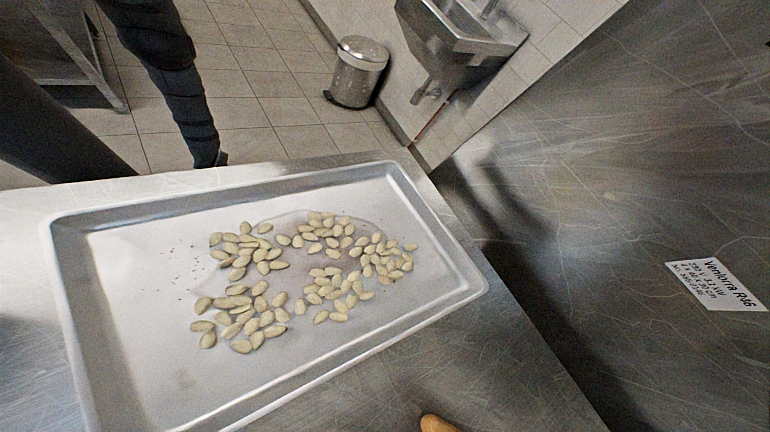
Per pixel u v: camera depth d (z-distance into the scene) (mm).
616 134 238
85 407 173
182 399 209
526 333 341
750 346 216
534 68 915
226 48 1644
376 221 348
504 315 344
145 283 238
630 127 229
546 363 329
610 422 353
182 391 211
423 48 954
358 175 369
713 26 176
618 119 233
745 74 173
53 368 197
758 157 180
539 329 396
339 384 250
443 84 1047
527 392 303
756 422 231
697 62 187
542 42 868
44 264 224
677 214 224
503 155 340
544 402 304
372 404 250
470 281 338
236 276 258
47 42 1064
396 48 1441
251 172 328
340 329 270
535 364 324
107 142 1136
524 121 302
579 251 304
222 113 1398
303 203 327
